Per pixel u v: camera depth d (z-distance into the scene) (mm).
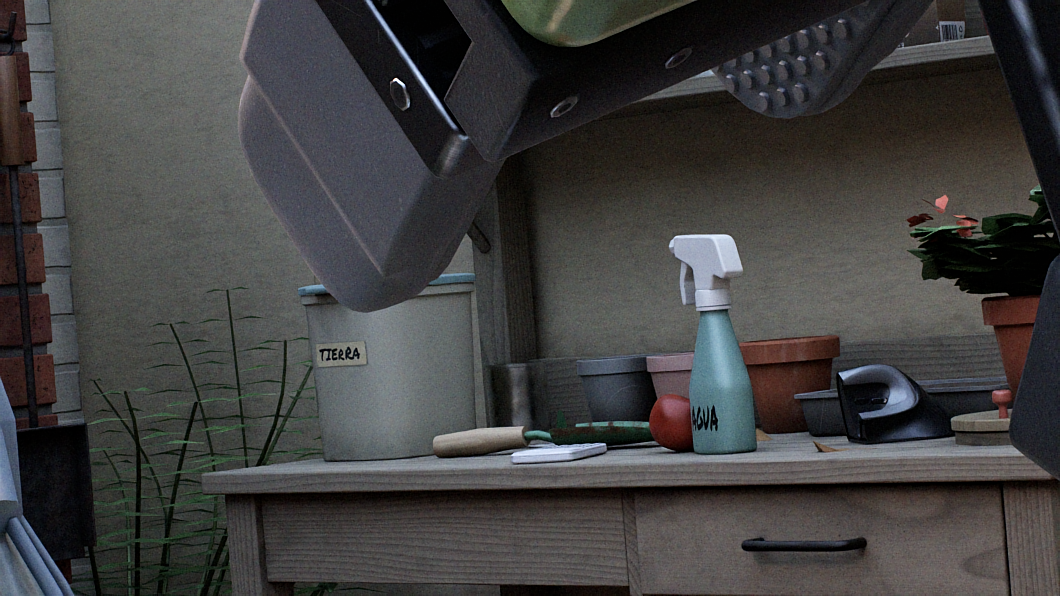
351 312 3350
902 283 3327
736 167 3481
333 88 387
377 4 369
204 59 4116
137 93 4219
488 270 3669
